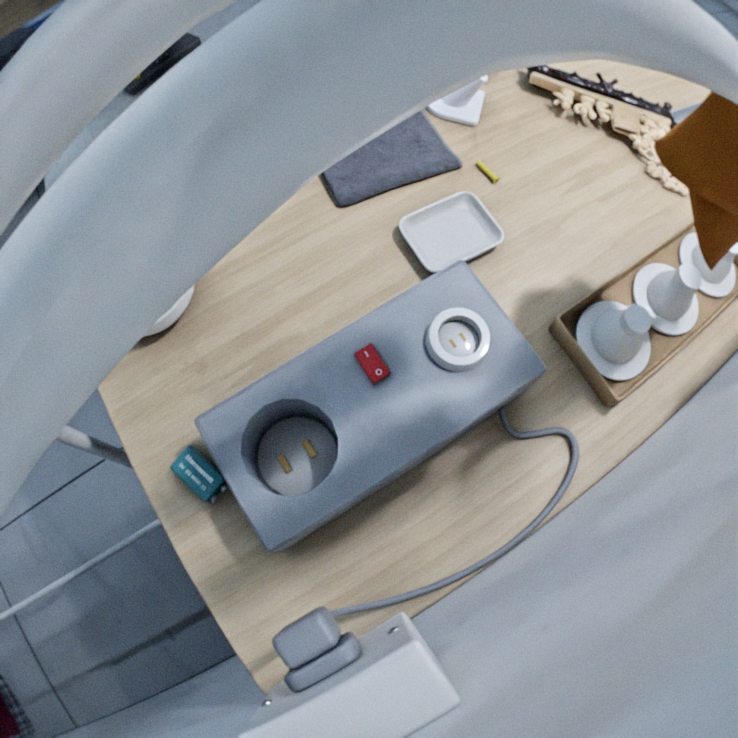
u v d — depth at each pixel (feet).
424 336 1.381
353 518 1.422
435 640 0.980
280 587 1.363
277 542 1.222
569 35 0.220
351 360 1.362
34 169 0.279
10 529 4.019
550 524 1.366
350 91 0.185
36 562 3.936
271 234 1.700
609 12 0.211
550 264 1.663
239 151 0.180
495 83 1.933
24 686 3.535
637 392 1.527
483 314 1.400
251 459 1.404
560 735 0.367
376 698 0.582
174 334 1.592
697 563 0.501
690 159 0.921
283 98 0.173
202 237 0.203
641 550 0.687
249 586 1.362
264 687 1.272
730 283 1.620
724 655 0.299
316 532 1.410
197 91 0.166
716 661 0.301
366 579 1.370
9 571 3.893
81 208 0.176
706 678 0.291
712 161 0.872
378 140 1.791
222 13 2.410
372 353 1.348
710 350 1.570
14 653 3.637
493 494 1.439
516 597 0.917
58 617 3.789
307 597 1.354
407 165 1.744
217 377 1.548
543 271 1.655
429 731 0.551
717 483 0.681
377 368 1.340
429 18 0.172
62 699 3.532
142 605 3.862
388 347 1.372
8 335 0.190
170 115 0.168
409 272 1.652
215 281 1.648
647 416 1.503
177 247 0.199
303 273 1.653
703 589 0.434
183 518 1.419
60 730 3.419
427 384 1.341
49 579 3.894
